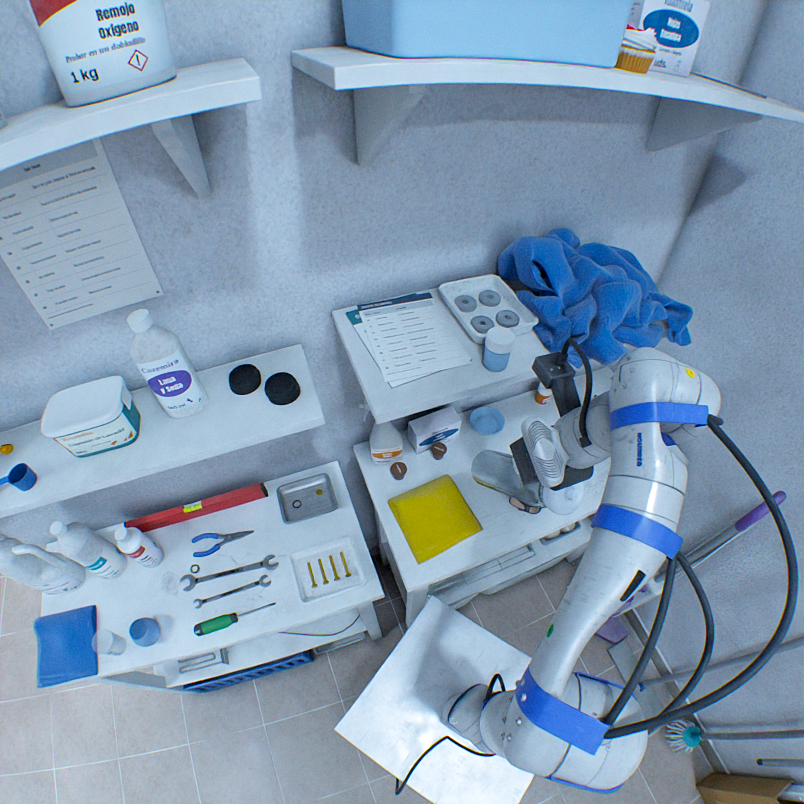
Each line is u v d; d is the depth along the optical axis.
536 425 0.491
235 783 1.193
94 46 0.240
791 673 0.844
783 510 0.847
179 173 0.494
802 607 0.810
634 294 0.663
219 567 0.945
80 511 0.911
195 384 0.649
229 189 0.539
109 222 0.498
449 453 1.109
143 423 0.672
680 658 1.306
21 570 0.737
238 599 0.896
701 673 0.284
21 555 0.742
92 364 0.648
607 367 1.325
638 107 0.643
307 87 0.474
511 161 0.661
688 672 1.136
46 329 0.565
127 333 0.637
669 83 0.375
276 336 0.769
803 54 0.504
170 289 0.615
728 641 1.072
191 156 0.386
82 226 0.484
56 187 0.432
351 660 1.519
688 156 0.767
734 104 0.418
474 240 0.766
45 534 0.922
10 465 0.605
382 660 1.521
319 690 1.439
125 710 1.321
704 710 1.199
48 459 0.617
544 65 0.330
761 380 0.847
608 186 0.768
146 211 0.512
